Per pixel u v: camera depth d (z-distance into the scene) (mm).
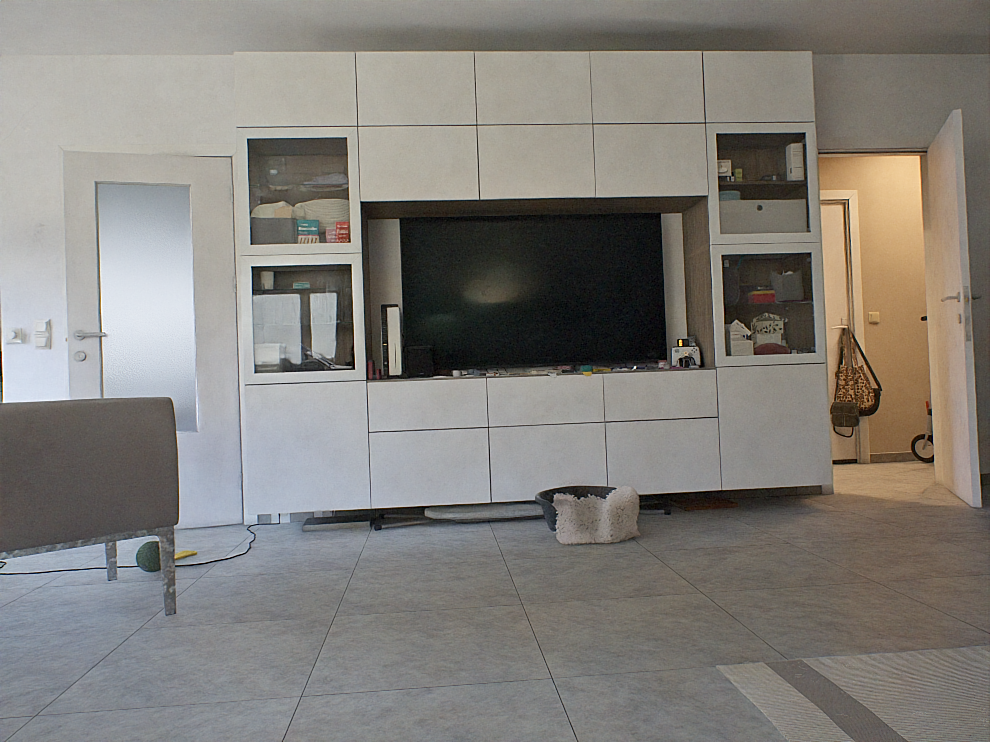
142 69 4045
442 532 3625
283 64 3693
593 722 1574
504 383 3750
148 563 2994
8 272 3964
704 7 3758
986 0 3798
